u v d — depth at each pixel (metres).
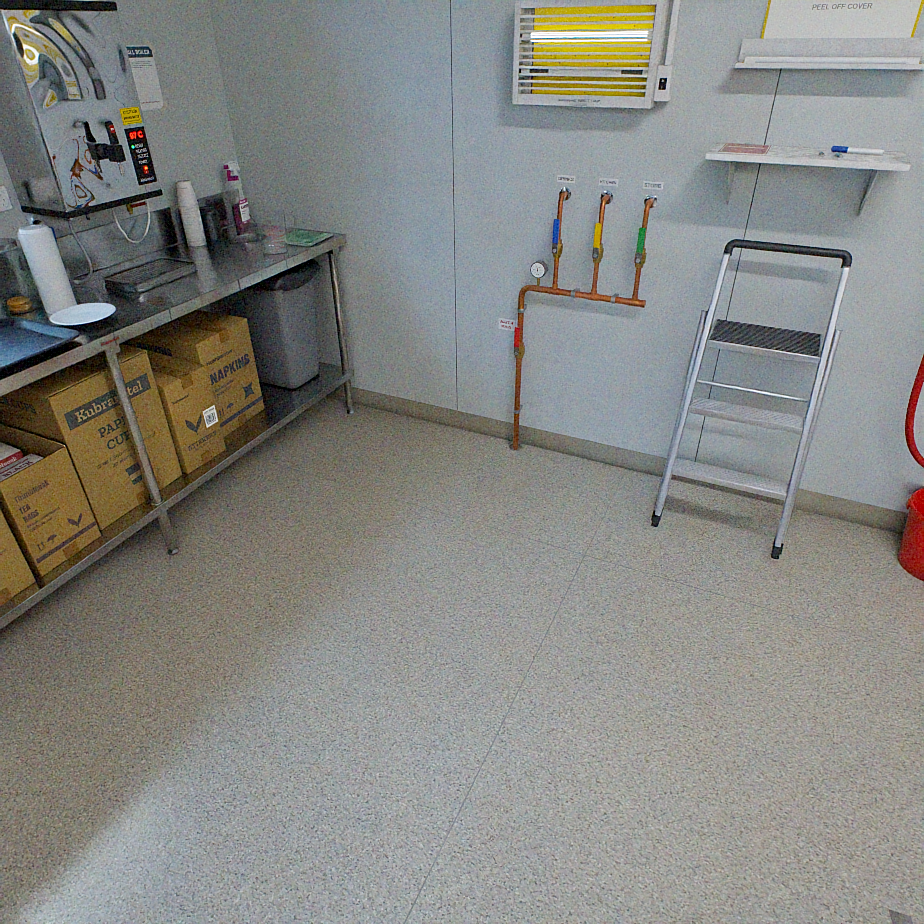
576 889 1.520
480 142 2.526
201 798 1.711
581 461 3.014
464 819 1.657
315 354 3.182
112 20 2.160
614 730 1.861
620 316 2.624
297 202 3.033
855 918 1.463
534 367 2.913
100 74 2.166
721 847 1.593
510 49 2.318
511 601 2.285
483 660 2.073
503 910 1.486
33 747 1.840
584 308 2.674
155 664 2.076
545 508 2.723
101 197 2.265
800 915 1.470
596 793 1.709
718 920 1.464
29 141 2.081
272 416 2.912
